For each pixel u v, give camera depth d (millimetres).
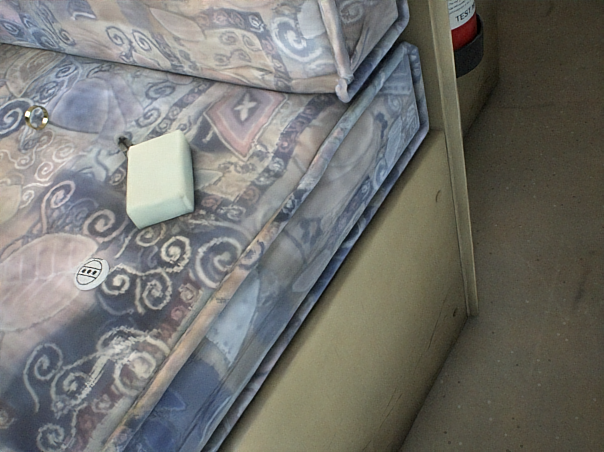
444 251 644
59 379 356
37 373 362
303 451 495
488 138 994
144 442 341
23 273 423
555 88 1028
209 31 454
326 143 422
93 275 394
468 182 945
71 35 560
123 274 393
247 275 387
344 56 409
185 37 471
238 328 381
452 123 553
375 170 470
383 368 592
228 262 389
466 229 663
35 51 632
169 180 405
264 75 460
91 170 476
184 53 488
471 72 957
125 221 425
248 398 422
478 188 932
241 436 415
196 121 474
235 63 472
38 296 403
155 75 533
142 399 338
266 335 408
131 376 353
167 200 397
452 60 501
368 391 576
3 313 402
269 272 396
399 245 540
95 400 346
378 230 501
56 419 342
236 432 418
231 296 373
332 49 407
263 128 446
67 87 563
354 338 516
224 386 383
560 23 1136
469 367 753
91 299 387
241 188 419
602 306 756
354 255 490
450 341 758
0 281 426
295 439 477
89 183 466
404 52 471
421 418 728
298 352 447
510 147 969
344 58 409
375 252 503
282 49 427
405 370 647
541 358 735
